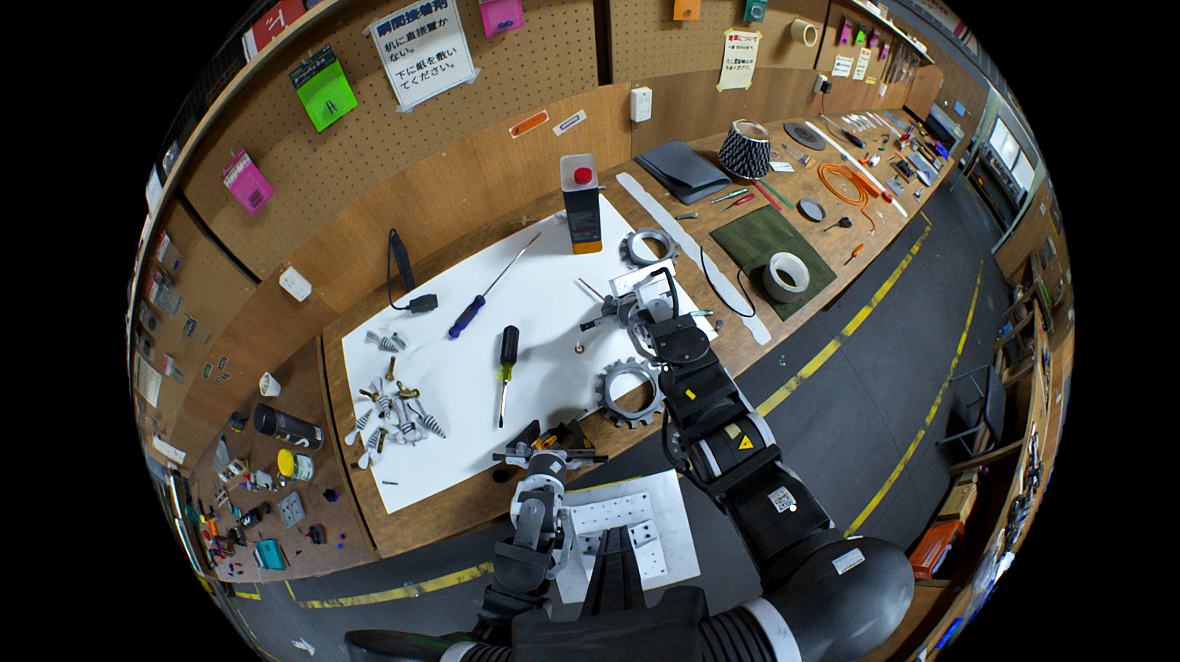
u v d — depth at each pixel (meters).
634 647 0.119
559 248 0.752
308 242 0.509
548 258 0.742
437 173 0.608
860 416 1.242
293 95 0.257
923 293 1.500
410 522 0.510
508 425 0.592
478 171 0.666
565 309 0.686
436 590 1.007
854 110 1.147
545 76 0.545
